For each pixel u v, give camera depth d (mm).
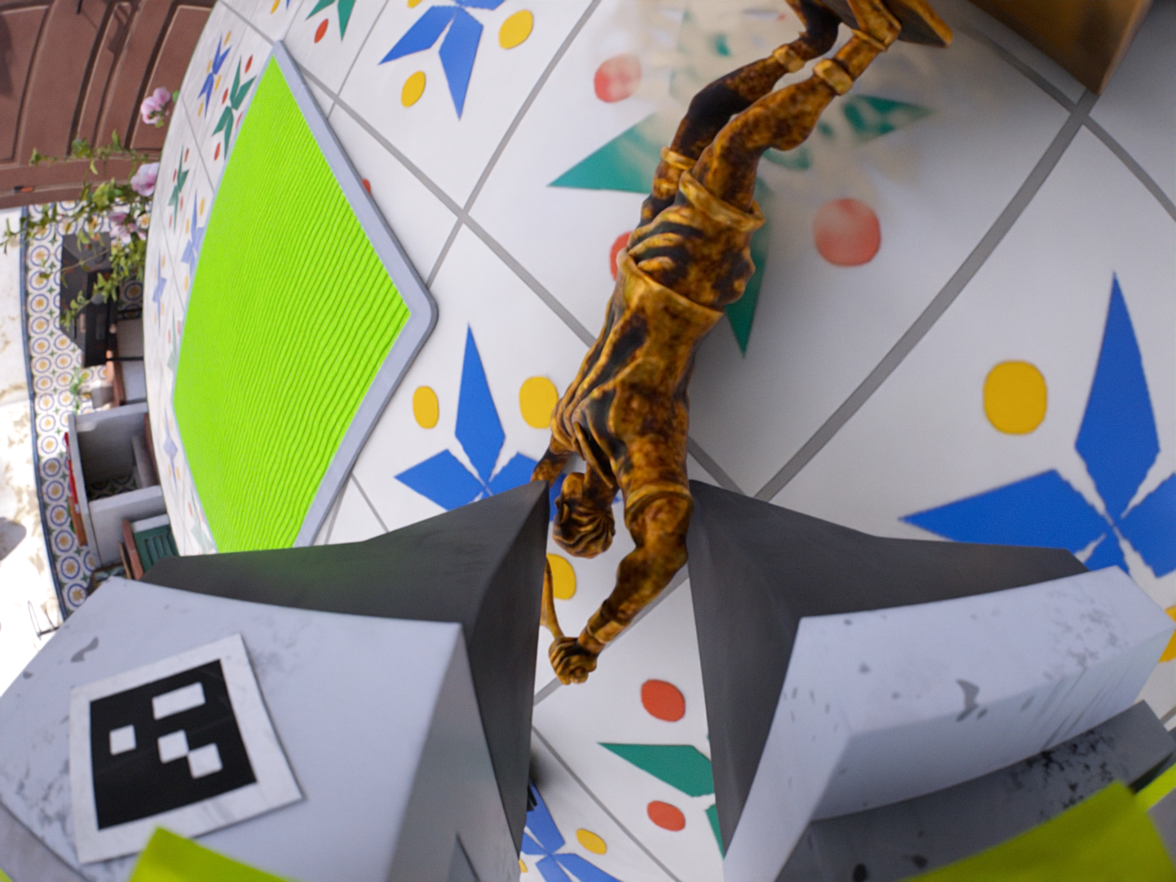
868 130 77
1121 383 59
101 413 1671
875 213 80
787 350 94
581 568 130
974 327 74
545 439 129
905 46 67
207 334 263
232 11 245
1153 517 57
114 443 1822
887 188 78
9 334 1379
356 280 160
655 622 120
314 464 194
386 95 145
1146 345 55
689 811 125
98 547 1623
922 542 53
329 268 169
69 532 1657
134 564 1557
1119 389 60
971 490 79
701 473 108
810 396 93
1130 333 57
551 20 107
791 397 95
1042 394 69
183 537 408
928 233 76
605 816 143
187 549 405
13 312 1334
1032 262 66
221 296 242
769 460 100
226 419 256
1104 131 50
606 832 145
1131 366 58
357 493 183
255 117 203
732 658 55
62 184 1176
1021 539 74
